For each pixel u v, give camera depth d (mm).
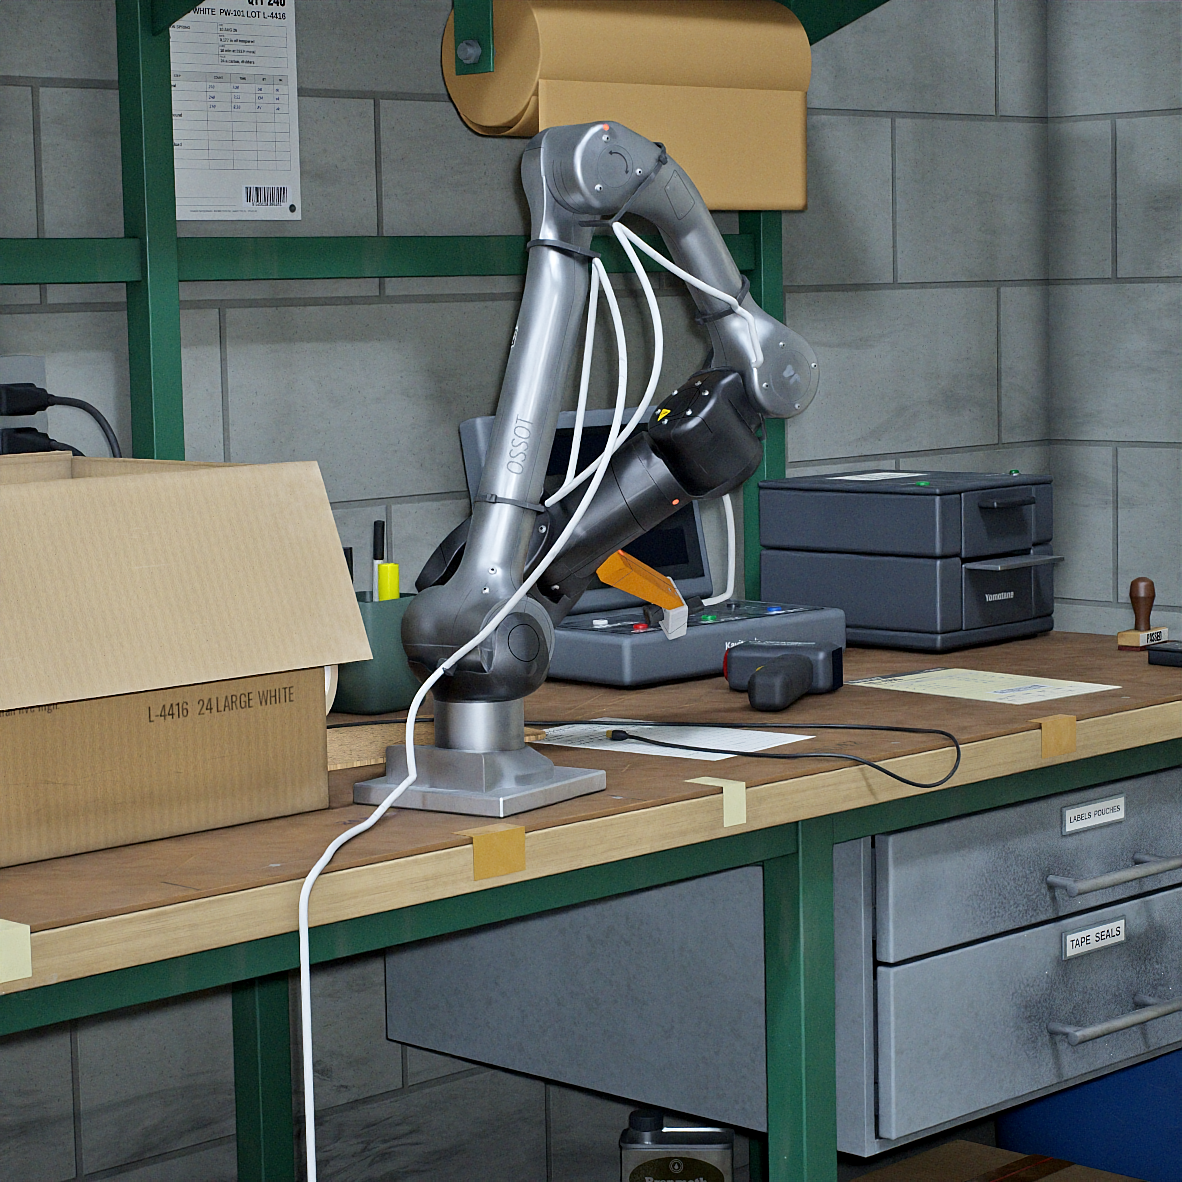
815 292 3421
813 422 3432
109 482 1951
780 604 2903
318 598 2037
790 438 3405
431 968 2746
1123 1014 2602
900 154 3516
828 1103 2313
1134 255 3644
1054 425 3752
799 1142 2300
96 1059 2759
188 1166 2843
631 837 2094
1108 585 3715
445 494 3029
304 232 2878
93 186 2700
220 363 2815
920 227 3551
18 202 2644
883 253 3504
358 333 2934
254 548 2014
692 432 2193
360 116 2920
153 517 1965
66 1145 2740
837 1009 2393
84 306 2700
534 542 2212
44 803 1931
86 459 2272
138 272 2668
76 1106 2746
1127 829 2590
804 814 2227
